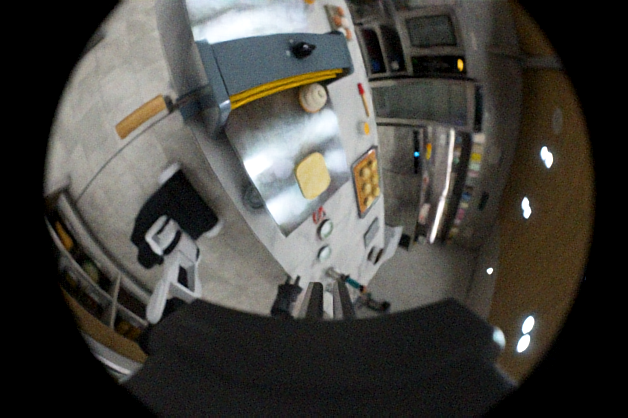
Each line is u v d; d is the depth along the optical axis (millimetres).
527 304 354
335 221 873
